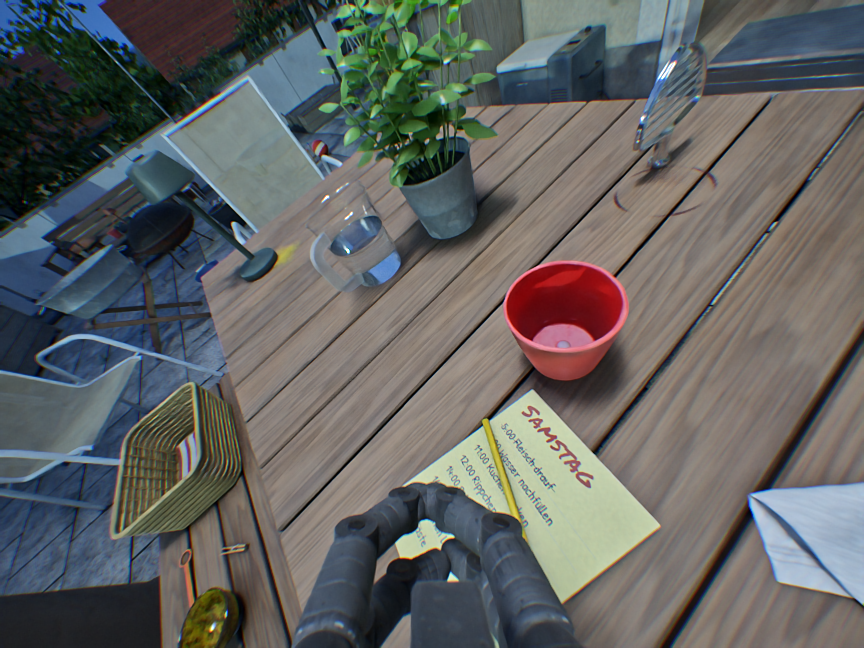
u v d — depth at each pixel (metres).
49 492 1.872
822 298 0.277
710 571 0.221
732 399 0.260
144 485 0.787
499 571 0.100
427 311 0.464
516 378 0.346
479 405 0.345
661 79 0.357
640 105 0.558
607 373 0.311
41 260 4.430
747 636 0.190
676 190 0.413
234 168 1.483
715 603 0.202
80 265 2.045
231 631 0.545
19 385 1.428
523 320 0.332
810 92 0.421
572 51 1.631
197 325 2.415
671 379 0.286
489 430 0.310
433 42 0.423
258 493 0.737
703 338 0.296
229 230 3.632
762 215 0.345
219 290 0.814
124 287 2.012
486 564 0.109
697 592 0.218
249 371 0.552
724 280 0.321
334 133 4.229
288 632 0.551
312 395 0.456
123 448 0.822
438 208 0.491
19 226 4.161
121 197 4.426
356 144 3.541
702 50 0.362
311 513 0.348
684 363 0.290
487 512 0.132
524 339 0.262
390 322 0.482
